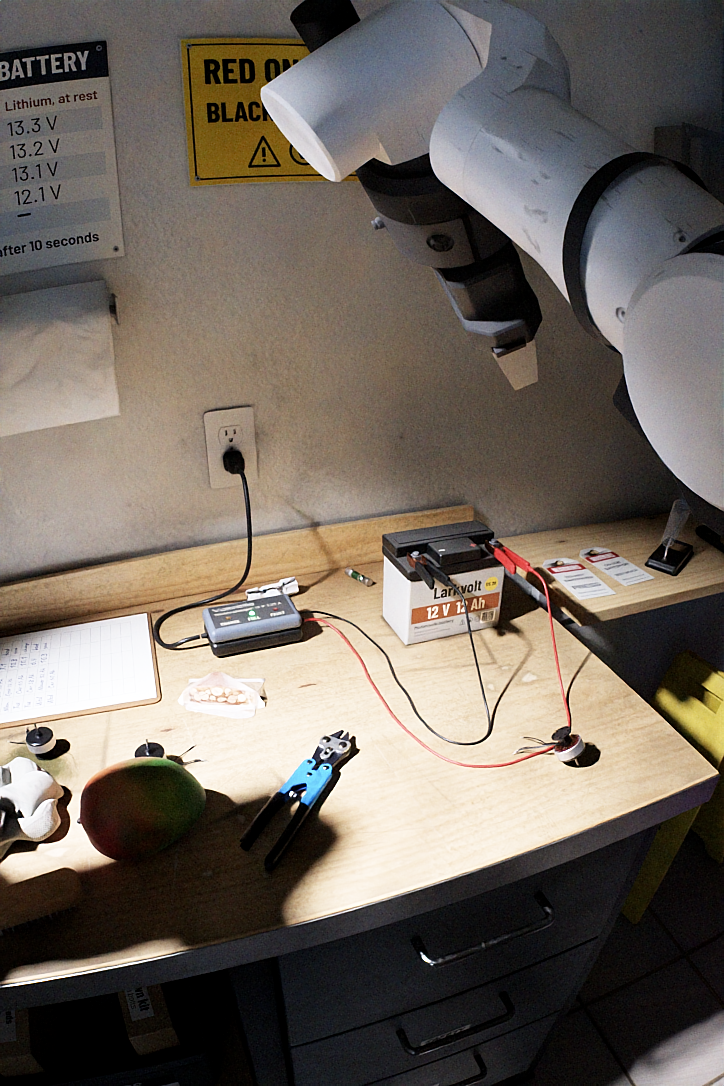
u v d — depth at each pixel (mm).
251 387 950
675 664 1388
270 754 759
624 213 193
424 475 1103
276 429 994
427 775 718
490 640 928
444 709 810
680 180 188
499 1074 1047
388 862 624
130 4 625
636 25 764
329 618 995
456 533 912
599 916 794
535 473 1161
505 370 470
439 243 356
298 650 930
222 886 608
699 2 751
